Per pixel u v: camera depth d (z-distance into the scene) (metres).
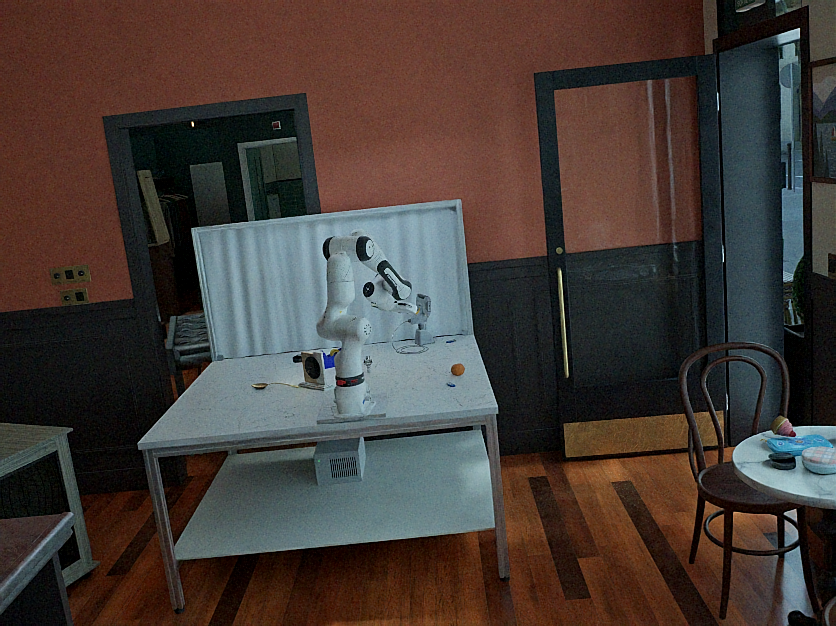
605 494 4.118
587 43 4.296
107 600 3.588
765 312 4.369
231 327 4.502
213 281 4.447
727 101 4.144
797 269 4.636
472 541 3.784
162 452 3.285
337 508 3.743
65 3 4.272
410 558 3.688
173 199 11.495
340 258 3.242
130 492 4.804
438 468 4.081
